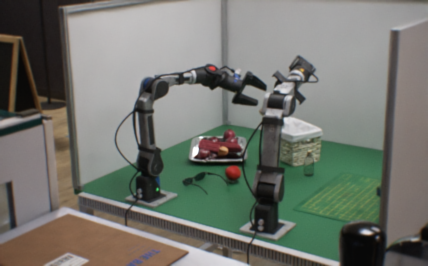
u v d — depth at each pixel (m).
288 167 2.746
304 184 2.557
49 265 1.094
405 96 1.805
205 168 2.749
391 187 1.820
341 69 2.960
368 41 2.858
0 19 7.648
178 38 2.967
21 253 1.138
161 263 1.095
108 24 2.578
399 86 1.750
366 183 2.551
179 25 2.959
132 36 2.706
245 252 2.110
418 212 2.091
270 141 2.098
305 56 3.045
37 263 1.102
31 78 5.712
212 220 2.247
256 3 3.123
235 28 3.222
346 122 3.009
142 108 2.315
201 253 1.136
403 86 1.778
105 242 1.174
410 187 1.975
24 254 1.134
